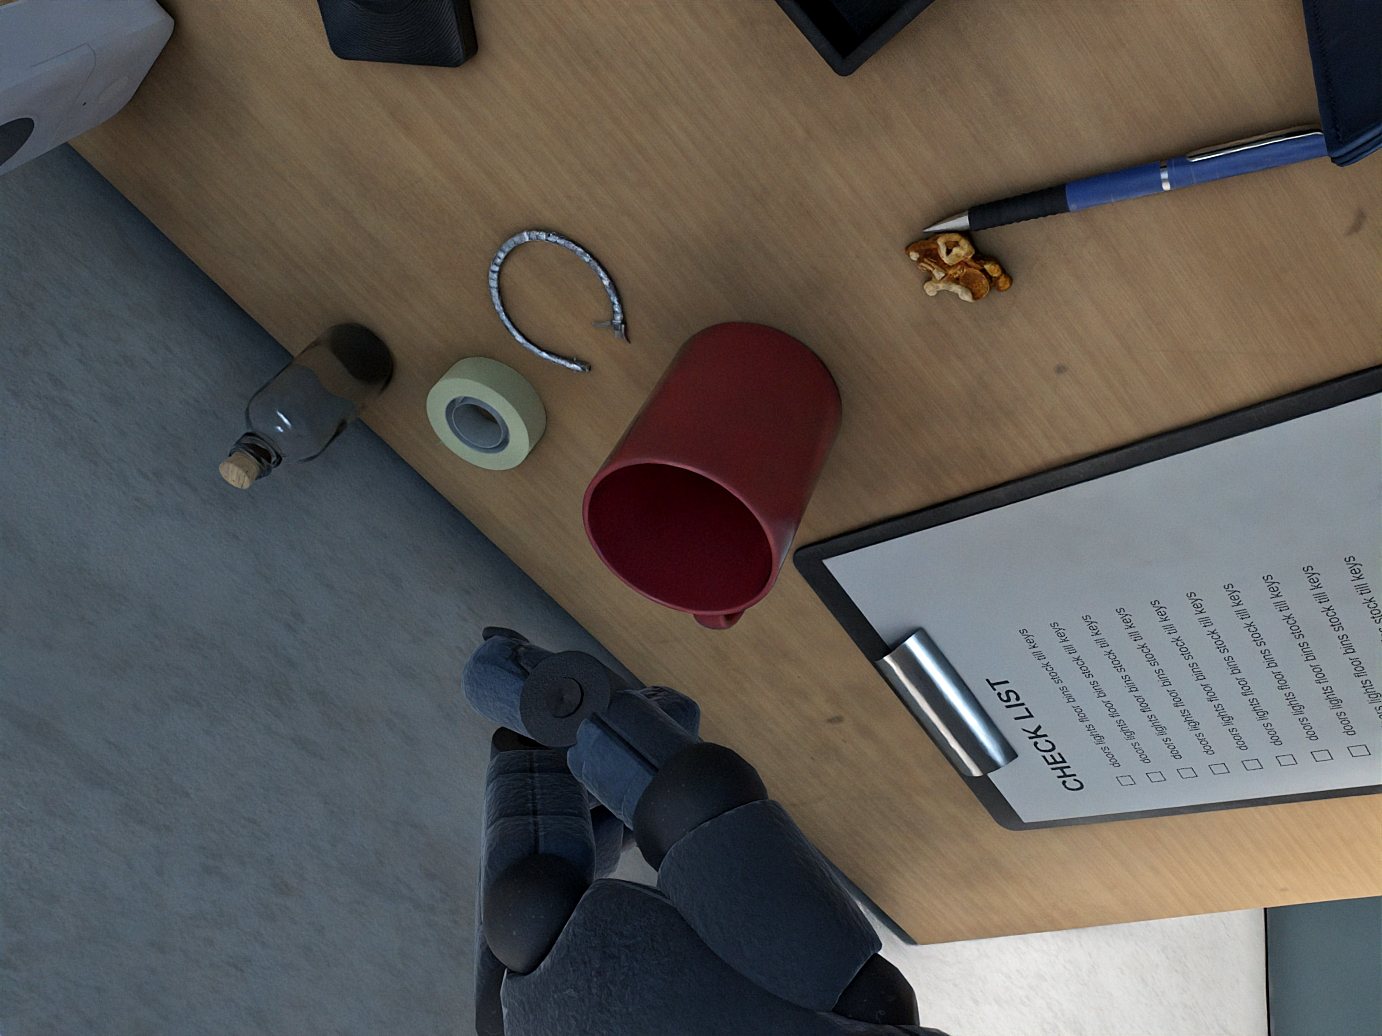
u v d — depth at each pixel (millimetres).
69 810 432
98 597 469
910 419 456
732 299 447
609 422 517
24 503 461
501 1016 169
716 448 390
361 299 520
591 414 517
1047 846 617
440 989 511
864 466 481
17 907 410
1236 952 1090
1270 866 563
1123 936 951
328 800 507
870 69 367
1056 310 401
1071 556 468
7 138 406
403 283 504
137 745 458
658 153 415
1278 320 375
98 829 437
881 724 596
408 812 532
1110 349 404
